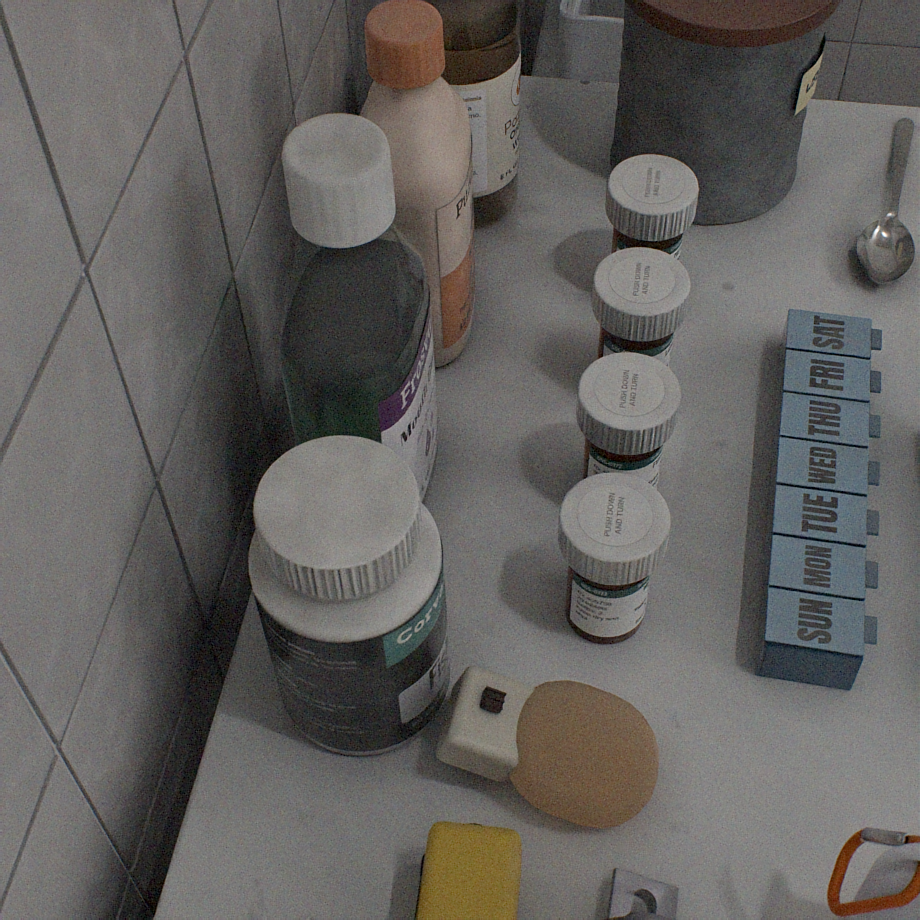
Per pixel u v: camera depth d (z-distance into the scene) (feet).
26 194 1.247
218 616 2.015
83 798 1.558
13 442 1.275
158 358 1.640
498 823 1.701
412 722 1.720
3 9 1.165
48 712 1.428
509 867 1.533
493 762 1.640
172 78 1.582
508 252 2.317
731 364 2.152
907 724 1.769
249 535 2.136
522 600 1.897
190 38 1.626
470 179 1.972
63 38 1.284
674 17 2.045
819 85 4.698
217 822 1.710
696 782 1.727
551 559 1.937
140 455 1.614
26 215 1.252
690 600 1.890
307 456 1.533
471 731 1.636
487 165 2.235
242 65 1.832
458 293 2.050
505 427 2.085
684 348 2.175
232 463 1.999
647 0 2.070
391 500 1.493
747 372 2.141
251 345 2.031
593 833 1.690
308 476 1.516
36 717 1.418
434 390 1.917
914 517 1.966
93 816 1.595
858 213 2.354
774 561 1.824
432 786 1.733
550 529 1.968
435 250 1.951
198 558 1.885
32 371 1.301
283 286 2.172
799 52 2.111
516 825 1.699
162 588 1.750
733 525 1.965
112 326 1.485
